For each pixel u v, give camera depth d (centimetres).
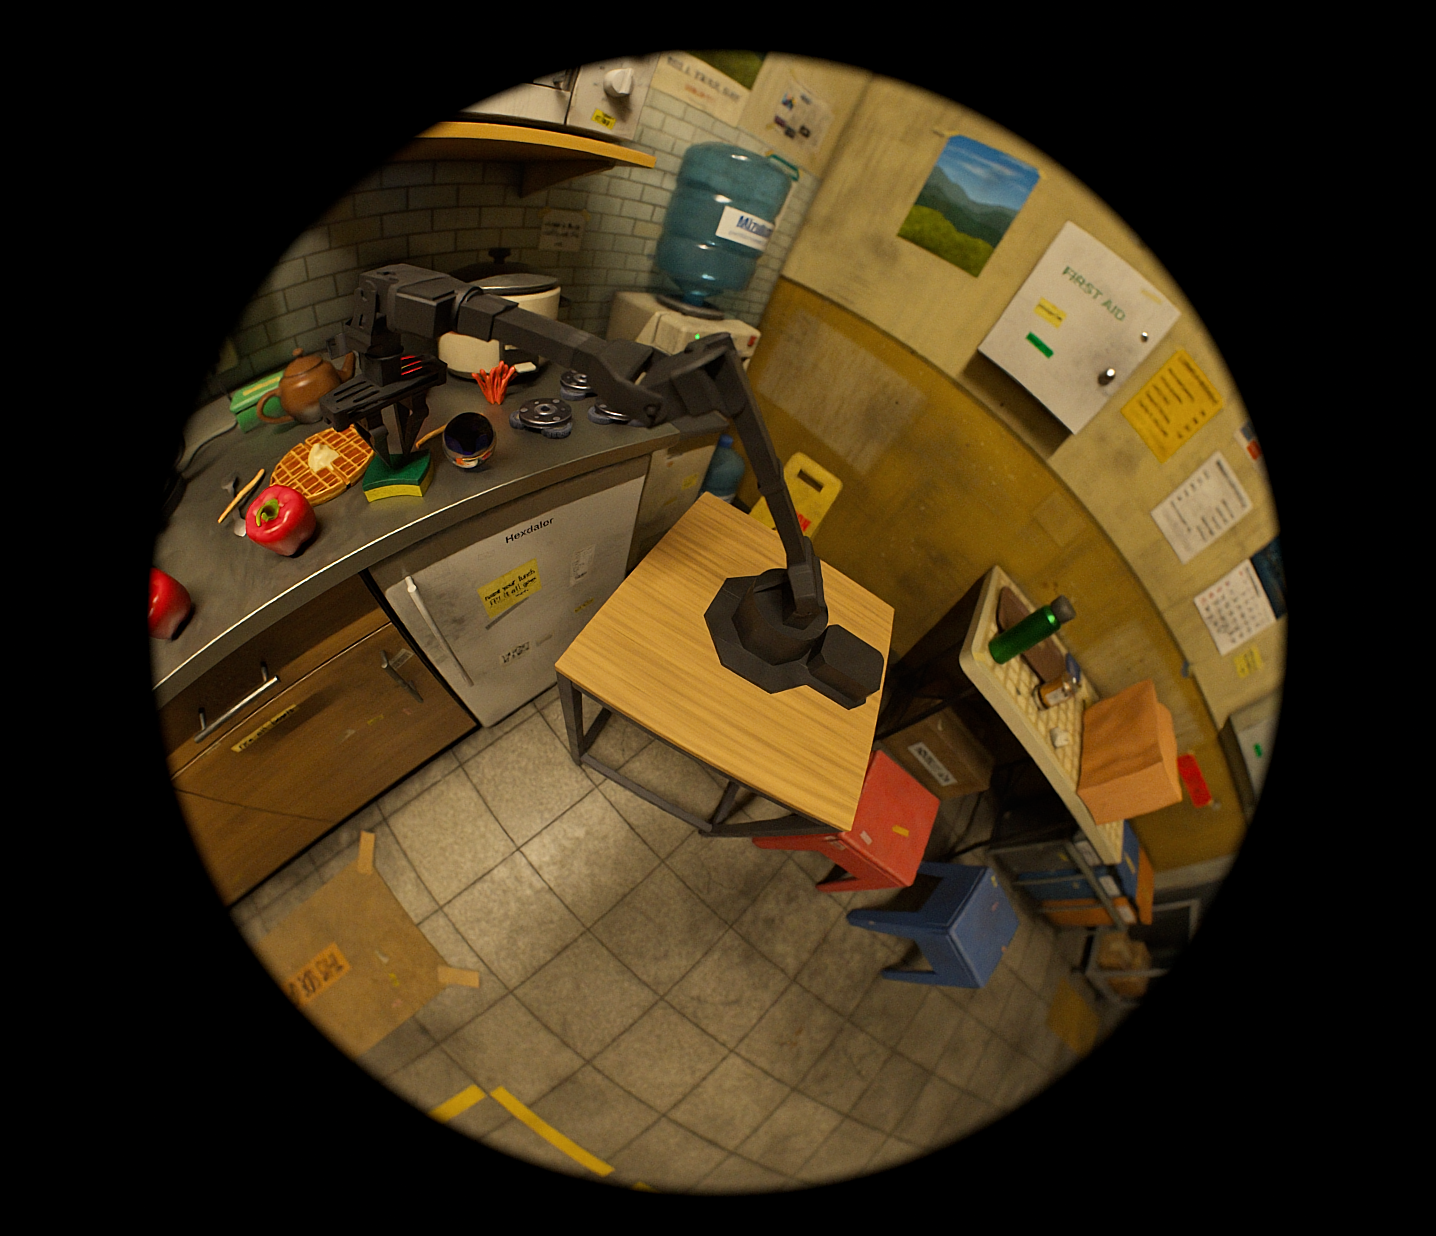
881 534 138.4
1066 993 92.9
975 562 116.0
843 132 55.9
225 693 23.1
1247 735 45.5
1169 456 53.1
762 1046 70.4
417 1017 47.3
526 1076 48.5
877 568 147.2
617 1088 53.7
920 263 74.9
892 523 132.7
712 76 31.1
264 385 28.6
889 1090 63.8
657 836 99.8
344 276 30.3
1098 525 78.6
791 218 83.4
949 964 67.6
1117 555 77.1
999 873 125.0
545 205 45.7
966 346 81.9
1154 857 87.5
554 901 80.5
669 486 118.7
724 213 51.6
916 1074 68.1
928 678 153.6
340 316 35.3
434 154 20.2
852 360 109.1
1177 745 74.5
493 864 79.9
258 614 22.5
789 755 49.0
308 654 33.7
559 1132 39.9
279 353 30.0
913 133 46.2
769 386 136.6
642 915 85.9
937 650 144.1
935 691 133.1
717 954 85.0
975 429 94.2
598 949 76.9
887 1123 54.8
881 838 76.5
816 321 108.5
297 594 26.1
